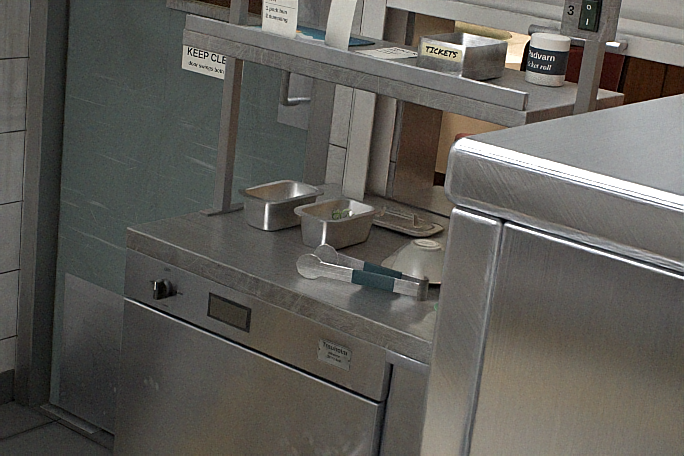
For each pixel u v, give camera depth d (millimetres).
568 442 396
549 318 393
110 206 3399
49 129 3452
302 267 2194
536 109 1916
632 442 382
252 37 2189
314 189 2518
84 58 3368
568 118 453
